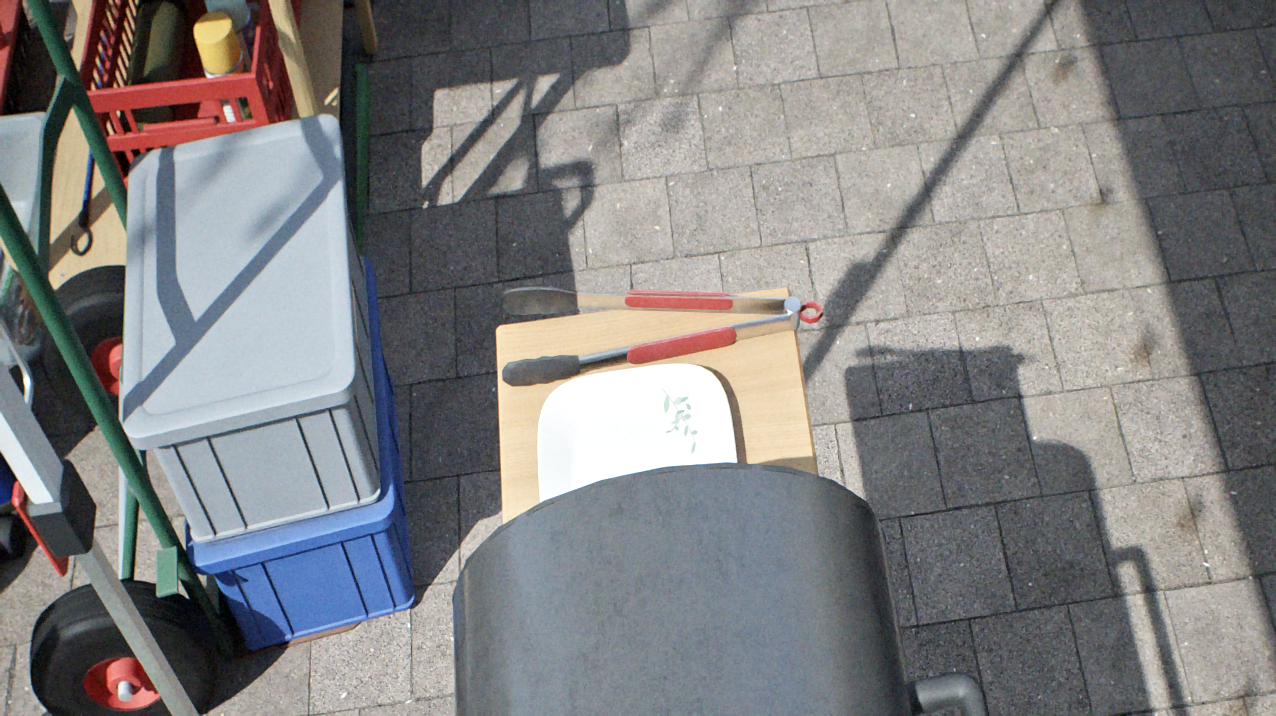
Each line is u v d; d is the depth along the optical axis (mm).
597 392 1244
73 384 2123
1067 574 2109
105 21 2212
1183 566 2112
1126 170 2453
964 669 2045
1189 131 2491
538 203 2440
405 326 2330
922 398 2250
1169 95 2529
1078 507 2159
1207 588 2095
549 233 2411
